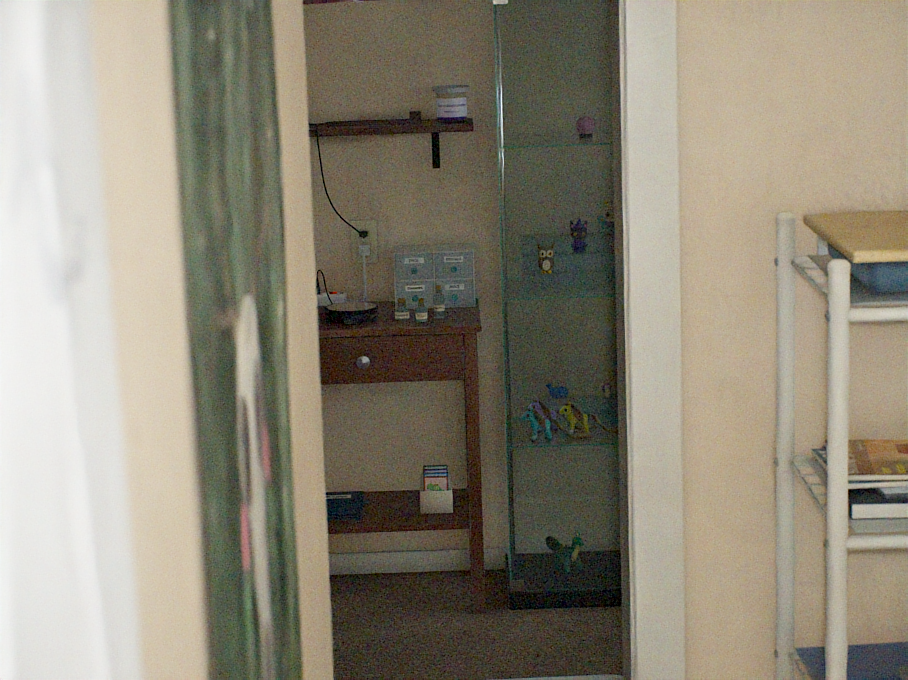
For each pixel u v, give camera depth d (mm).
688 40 2454
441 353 5641
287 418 1240
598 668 5337
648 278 2493
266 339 1126
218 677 818
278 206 1211
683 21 2450
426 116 5916
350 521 5791
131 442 644
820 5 2448
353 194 5955
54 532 501
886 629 2588
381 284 6003
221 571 853
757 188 2487
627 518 2571
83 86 573
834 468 2133
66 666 508
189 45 817
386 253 5987
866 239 2190
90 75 585
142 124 692
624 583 2651
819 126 2474
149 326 692
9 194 468
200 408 795
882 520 2205
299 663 1263
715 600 2580
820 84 2465
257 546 1022
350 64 5888
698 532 2564
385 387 6058
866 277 2160
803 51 2458
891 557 2571
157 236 719
